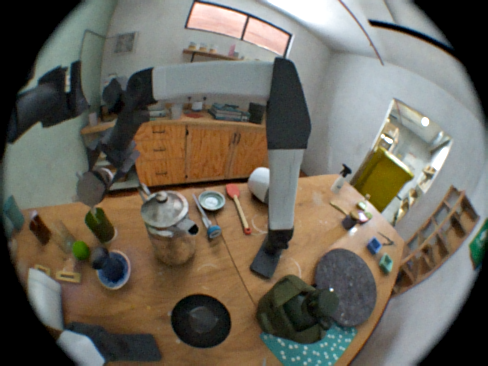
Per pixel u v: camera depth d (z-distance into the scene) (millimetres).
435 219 785
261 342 208
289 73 138
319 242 496
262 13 1079
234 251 402
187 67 154
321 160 2669
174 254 282
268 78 154
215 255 377
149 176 1461
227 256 384
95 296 156
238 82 166
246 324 243
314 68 1982
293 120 173
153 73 149
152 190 1626
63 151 510
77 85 83
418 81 701
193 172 1723
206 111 1778
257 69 150
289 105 162
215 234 412
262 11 1053
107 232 276
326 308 131
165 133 1267
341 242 515
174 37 994
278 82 146
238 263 374
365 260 450
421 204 1060
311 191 777
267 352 186
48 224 175
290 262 408
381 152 1903
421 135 2564
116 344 73
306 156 2992
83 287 149
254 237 459
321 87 2313
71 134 591
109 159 218
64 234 207
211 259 364
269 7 1014
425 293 393
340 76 1885
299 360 164
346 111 2006
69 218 255
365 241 543
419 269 789
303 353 180
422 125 1914
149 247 331
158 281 270
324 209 672
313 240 499
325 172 2620
